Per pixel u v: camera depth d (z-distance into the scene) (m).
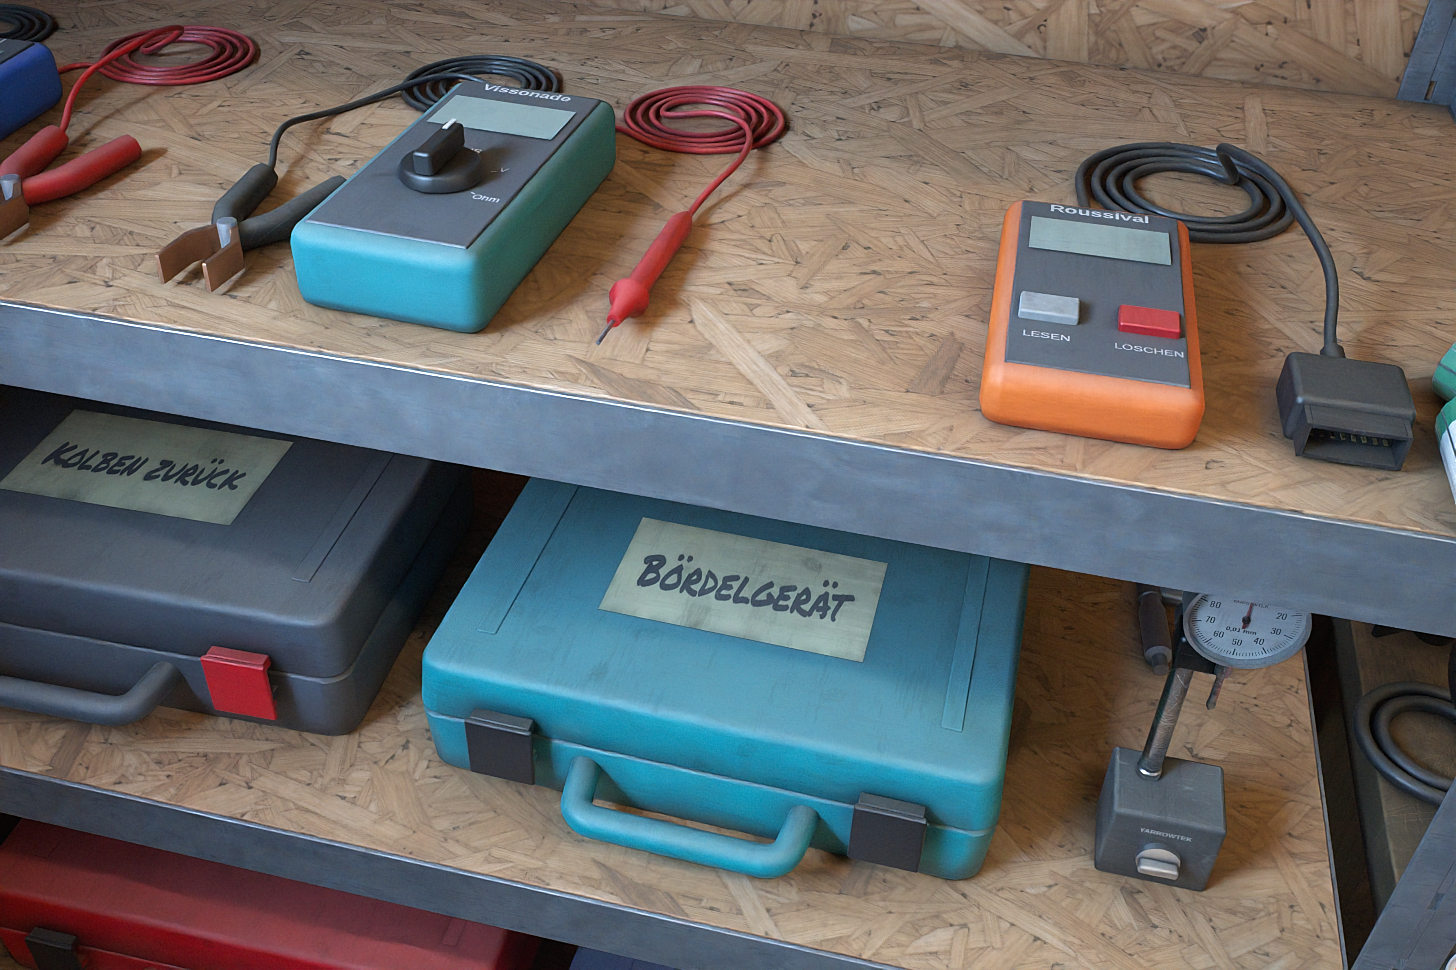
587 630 0.804
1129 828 0.763
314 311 0.597
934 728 0.753
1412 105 0.826
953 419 0.549
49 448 0.907
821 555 0.864
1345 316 0.625
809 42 0.874
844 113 0.787
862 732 0.749
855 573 0.852
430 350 0.576
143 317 0.588
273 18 0.875
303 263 0.581
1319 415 0.527
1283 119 0.802
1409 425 0.523
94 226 0.650
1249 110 0.811
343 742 0.848
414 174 0.597
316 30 0.861
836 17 0.888
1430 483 0.527
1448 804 0.573
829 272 0.640
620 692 0.766
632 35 0.873
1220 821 0.754
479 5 0.907
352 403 0.583
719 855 0.743
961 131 0.773
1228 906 0.776
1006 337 0.548
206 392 0.599
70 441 0.913
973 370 0.578
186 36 0.835
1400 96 0.835
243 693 0.812
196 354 0.587
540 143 0.645
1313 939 0.761
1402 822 0.827
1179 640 0.701
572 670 0.778
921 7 0.872
